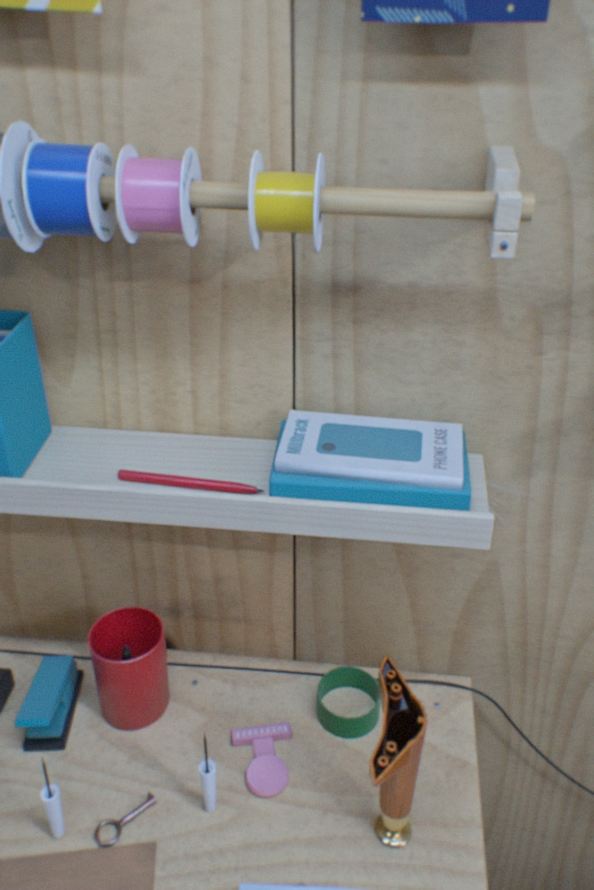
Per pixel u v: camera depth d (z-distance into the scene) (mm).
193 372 825
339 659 1005
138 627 948
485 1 598
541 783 1075
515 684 992
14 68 699
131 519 770
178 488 784
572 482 841
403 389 808
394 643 981
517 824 1121
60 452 832
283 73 676
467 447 833
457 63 658
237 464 816
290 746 910
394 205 634
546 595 918
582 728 1016
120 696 895
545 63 652
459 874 800
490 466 842
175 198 634
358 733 915
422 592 937
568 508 857
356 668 957
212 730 926
